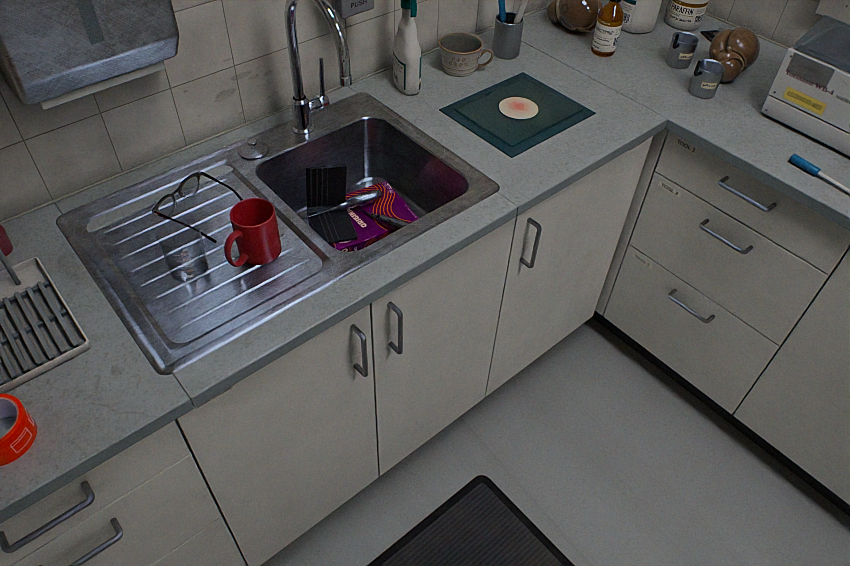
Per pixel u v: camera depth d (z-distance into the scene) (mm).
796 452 1804
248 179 1385
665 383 2150
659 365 2180
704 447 1991
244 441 1227
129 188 1351
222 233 1278
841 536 1807
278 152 1453
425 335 1463
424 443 1974
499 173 1429
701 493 1887
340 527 1790
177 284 1183
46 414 986
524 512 1835
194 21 1300
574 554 1757
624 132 1554
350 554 1740
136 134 1359
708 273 1756
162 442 1067
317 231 1427
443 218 1316
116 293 1155
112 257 1224
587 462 1946
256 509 1414
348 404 1412
